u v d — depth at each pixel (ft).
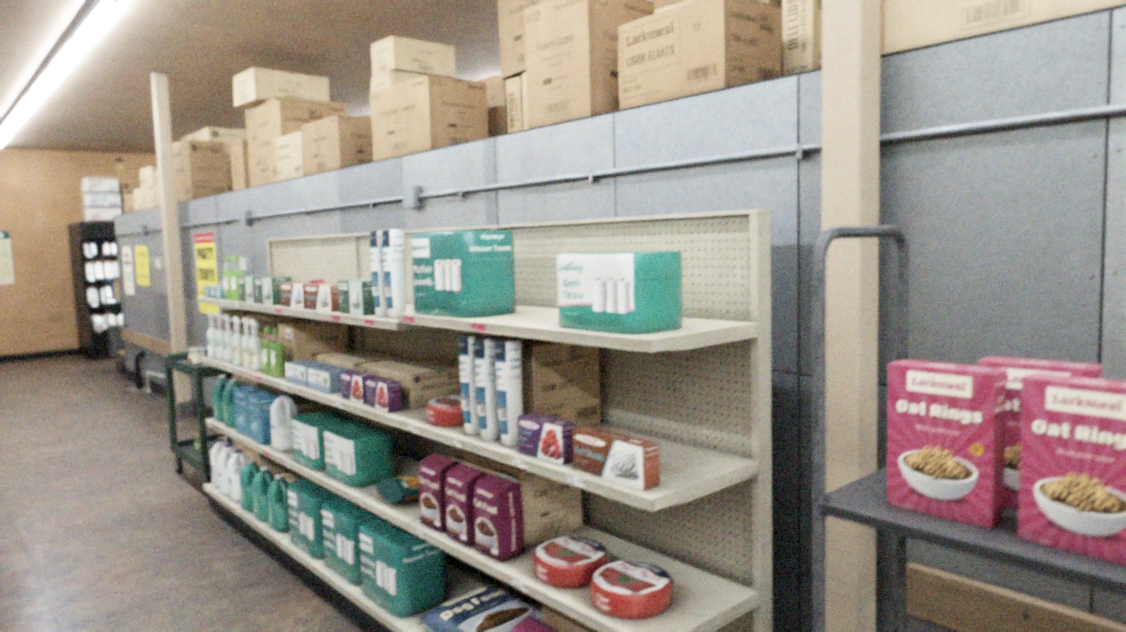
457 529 8.487
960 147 6.360
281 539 12.241
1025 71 5.955
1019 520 4.461
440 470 8.768
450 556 12.503
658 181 8.880
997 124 6.047
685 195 8.596
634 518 8.391
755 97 7.805
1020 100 5.997
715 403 7.414
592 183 9.714
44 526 14.466
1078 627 5.865
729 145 8.093
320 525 11.369
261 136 19.457
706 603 6.926
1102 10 5.563
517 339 7.771
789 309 7.709
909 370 4.901
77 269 38.194
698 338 6.355
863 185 6.545
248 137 21.823
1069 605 6.028
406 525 9.217
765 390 7.019
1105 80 5.572
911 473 4.946
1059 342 5.932
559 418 8.079
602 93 9.898
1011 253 6.135
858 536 6.793
